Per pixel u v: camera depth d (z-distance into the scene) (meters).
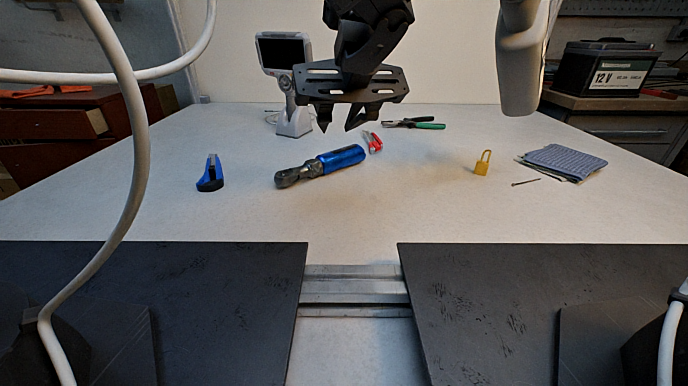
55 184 0.533
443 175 0.578
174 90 1.688
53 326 0.174
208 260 0.302
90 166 0.602
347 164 0.587
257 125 0.861
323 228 0.423
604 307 0.244
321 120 0.356
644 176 0.582
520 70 0.380
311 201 0.488
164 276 0.282
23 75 0.111
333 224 0.432
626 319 0.234
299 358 0.257
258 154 0.666
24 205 0.470
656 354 0.173
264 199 0.493
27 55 1.581
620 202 0.493
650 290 0.271
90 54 1.581
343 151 0.578
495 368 0.208
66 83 0.121
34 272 0.285
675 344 0.162
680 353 0.157
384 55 0.265
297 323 0.287
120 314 0.235
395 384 0.239
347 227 0.425
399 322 0.289
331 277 0.296
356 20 0.284
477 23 0.979
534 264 0.300
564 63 1.121
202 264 0.296
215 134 0.786
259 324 0.237
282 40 0.659
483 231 0.420
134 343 0.213
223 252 0.312
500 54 0.369
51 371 0.158
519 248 0.322
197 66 1.052
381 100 0.359
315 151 0.685
